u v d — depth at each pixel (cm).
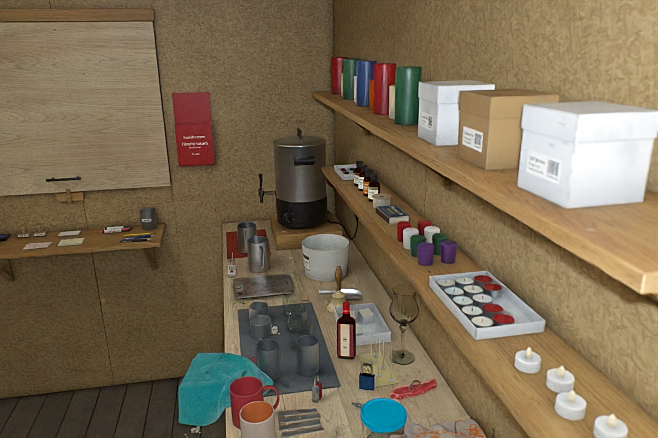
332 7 254.7
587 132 60.6
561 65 87.3
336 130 269.1
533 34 94.5
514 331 93.2
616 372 79.9
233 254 235.2
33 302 271.7
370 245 218.9
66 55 237.1
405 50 160.2
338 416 134.1
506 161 82.3
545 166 66.5
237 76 256.3
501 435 117.8
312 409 136.4
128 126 251.2
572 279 88.7
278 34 253.9
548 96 80.0
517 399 77.0
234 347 164.8
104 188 257.7
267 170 273.5
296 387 144.8
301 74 261.7
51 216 260.1
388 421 118.6
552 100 80.4
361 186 181.6
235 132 264.4
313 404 138.6
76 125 246.7
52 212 259.6
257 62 256.0
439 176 135.8
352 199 173.7
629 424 71.8
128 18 236.9
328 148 276.0
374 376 143.3
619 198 64.7
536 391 78.7
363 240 230.1
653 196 67.6
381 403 124.4
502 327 92.5
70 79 240.3
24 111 240.8
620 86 74.7
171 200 268.9
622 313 77.7
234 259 230.9
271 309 186.8
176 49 247.4
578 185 62.7
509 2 101.4
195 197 270.7
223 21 247.5
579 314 87.5
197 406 145.7
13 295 268.7
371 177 168.6
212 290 288.3
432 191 147.3
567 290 90.3
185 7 242.6
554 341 91.5
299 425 130.8
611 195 64.3
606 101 77.7
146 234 256.1
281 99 263.6
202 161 260.2
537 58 93.8
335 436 127.4
